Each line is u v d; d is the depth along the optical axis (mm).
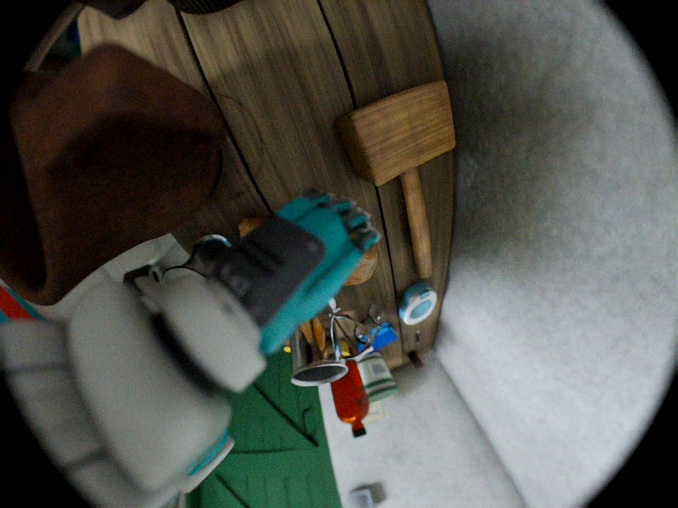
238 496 310
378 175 152
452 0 76
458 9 81
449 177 234
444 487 237
